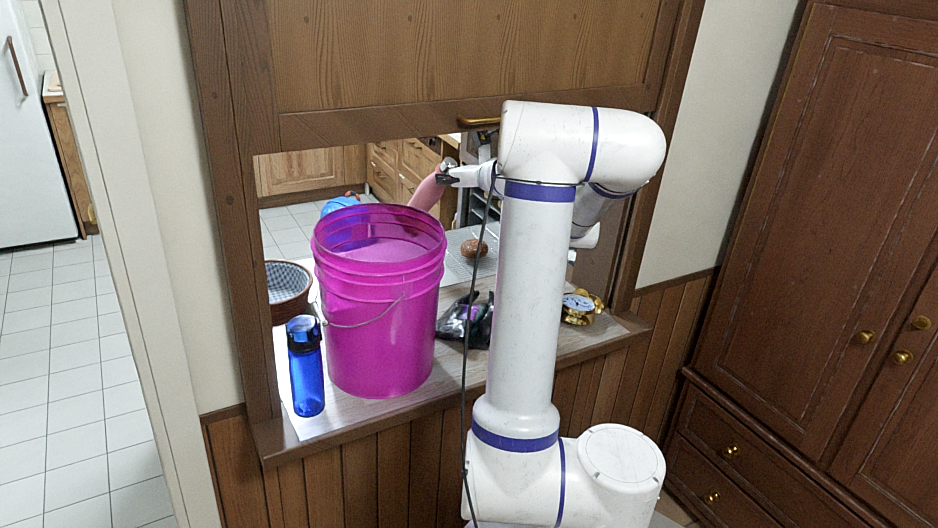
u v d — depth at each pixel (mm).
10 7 3075
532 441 1023
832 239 1584
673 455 2265
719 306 1943
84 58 890
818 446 1734
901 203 1426
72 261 3584
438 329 1622
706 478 2150
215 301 1191
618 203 1672
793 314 1723
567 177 953
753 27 1578
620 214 1673
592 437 1108
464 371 1001
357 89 1106
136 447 2432
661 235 1801
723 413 2016
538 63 1273
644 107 1473
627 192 1034
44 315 3125
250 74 996
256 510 1503
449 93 1203
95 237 3844
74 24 866
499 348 1026
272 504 1521
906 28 1348
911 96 1365
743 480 2000
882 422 1562
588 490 1044
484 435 1044
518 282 985
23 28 3363
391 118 1157
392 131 1171
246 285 1152
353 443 1562
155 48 942
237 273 1131
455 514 1946
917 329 1447
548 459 1055
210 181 1078
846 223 1544
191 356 1222
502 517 1061
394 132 1174
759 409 1887
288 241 3968
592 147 928
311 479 1548
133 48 927
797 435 1787
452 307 1670
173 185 1050
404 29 1097
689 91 1572
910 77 1360
